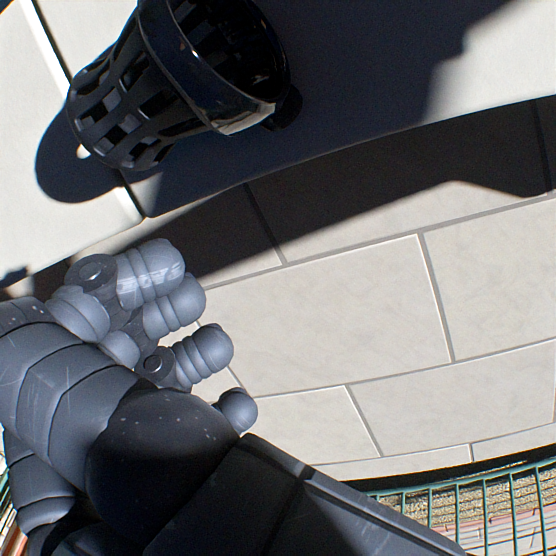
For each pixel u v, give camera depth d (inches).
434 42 8.97
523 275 35.07
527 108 26.77
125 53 6.88
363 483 59.71
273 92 8.57
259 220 36.57
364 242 36.17
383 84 9.89
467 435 49.38
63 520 2.02
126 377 2.14
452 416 47.47
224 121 7.59
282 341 44.30
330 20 9.11
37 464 2.22
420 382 44.80
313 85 10.21
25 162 12.80
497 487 56.86
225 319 43.84
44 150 12.42
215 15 8.81
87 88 8.96
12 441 2.35
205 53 9.57
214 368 4.89
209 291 42.02
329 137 10.98
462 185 31.58
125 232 39.53
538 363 40.66
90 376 2.00
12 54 10.33
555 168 28.90
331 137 10.98
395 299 38.92
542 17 7.80
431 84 9.64
